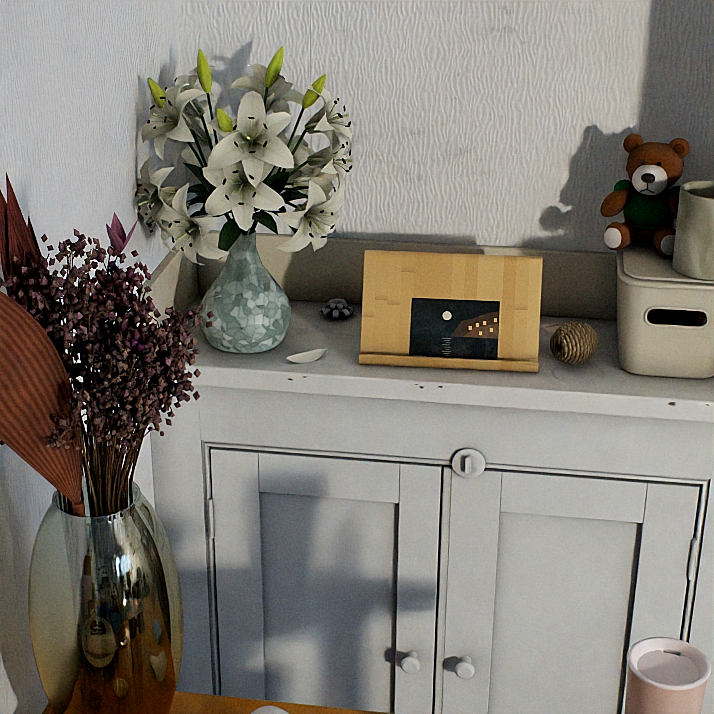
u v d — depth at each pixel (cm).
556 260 199.6
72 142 154.5
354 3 189.9
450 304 186.6
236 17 193.3
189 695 149.1
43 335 119.9
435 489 191.1
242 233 186.4
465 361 184.4
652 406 178.1
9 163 136.6
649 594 193.0
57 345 126.2
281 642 207.8
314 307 206.3
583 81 189.6
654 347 181.2
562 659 201.2
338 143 182.7
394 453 189.7
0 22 132.0
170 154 195.4
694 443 182.0
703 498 185.3
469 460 186.2
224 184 169.0
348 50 192.8
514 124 193.6
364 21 190.7
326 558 200.1
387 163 198.9
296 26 192.5
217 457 194.4
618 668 200.4
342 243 203.6
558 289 201.4
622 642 198.4
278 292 189.9
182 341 123.2
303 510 197.2
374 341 187.7
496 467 188.2
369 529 196.8
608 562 193.1
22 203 140.8
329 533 198.2
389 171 199.3
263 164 168.6
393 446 189.2
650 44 186.1
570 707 204.6
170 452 195.2
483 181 197.8
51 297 122.3
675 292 176.9
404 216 201.9
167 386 125.6
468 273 186.3
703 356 180.8
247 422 191.2
